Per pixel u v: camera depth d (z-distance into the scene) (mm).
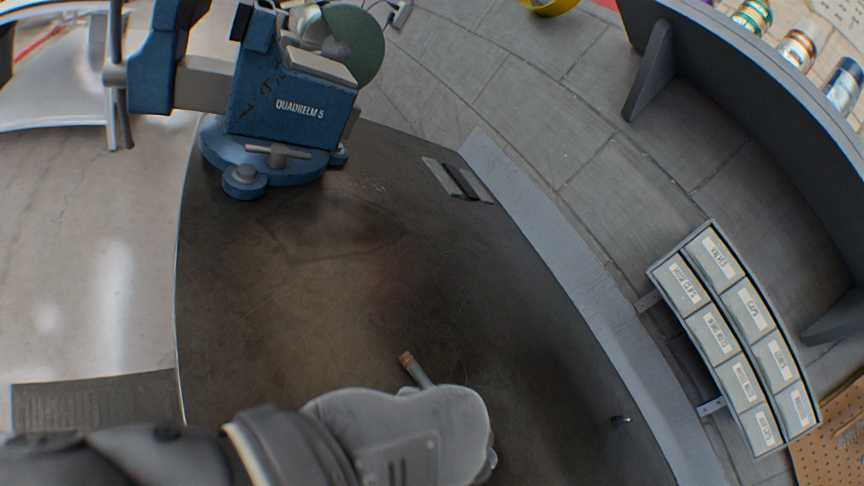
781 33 176
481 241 473
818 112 116
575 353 422
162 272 822
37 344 353
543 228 592
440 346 271
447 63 815
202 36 2149
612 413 375
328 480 64
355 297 250
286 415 75
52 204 549
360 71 602
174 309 147
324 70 243
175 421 589
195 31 2140
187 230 183
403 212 389
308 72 233
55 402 330
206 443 54
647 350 436
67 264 543
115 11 84
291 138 280
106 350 546
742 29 161
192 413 120
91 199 709
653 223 449
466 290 356
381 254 307
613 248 512
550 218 578
